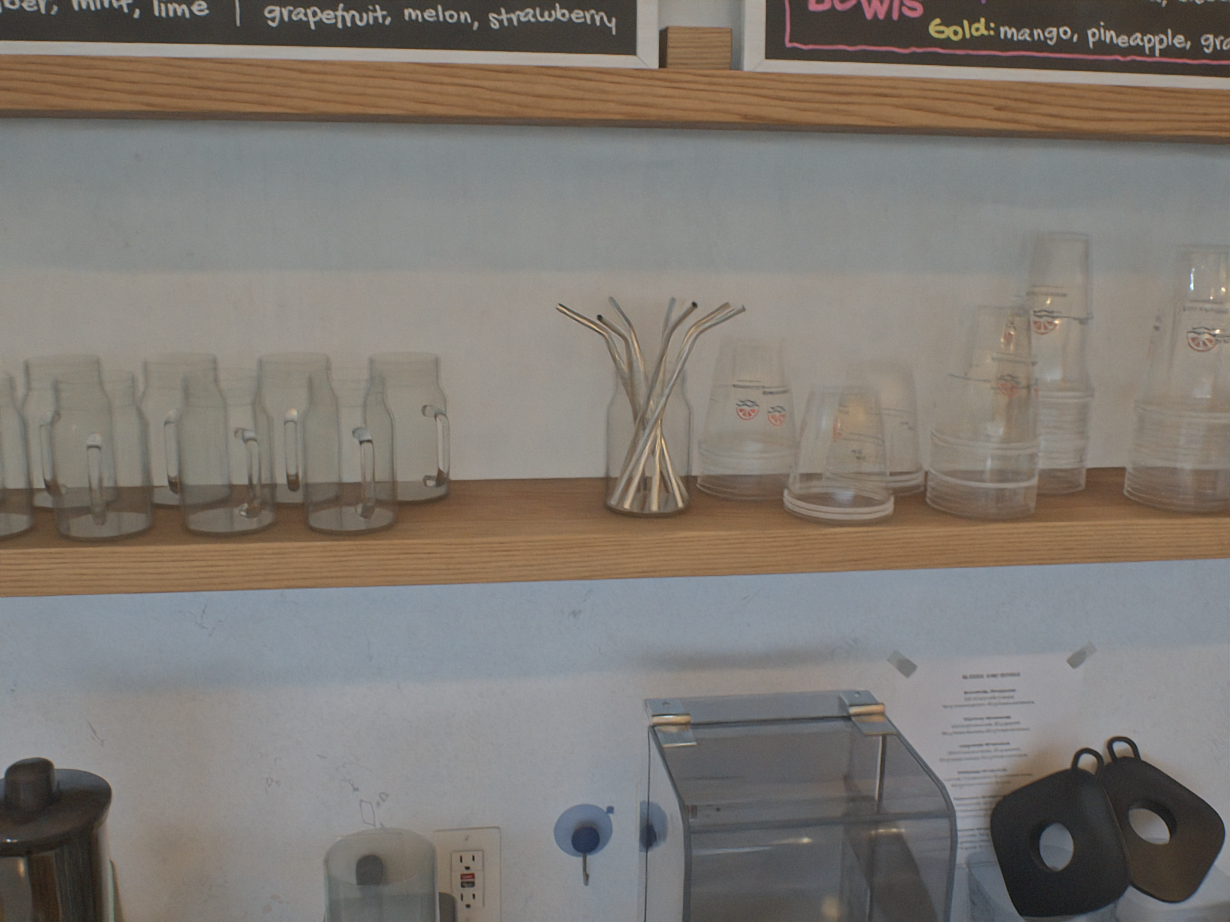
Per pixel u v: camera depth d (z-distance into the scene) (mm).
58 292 1126
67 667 1196
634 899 1347
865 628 1311
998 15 1142
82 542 999
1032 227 1247
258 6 1049
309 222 1144
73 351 1140
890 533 1084
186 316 1148
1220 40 1177
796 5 1114
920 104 1000
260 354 1166
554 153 1162
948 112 1005
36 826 889
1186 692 1389
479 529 1055
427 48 1074
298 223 1143
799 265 1221
